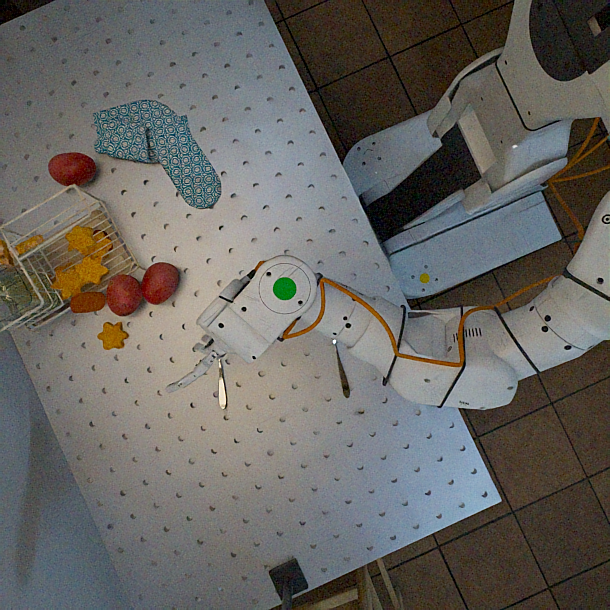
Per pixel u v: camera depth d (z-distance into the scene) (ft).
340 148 5.549
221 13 3.020
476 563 5.361
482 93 2.221
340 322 1.910
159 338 2.943
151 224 2.970
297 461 2.912
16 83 3.006
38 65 3.010
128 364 2.937
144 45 3.013
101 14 3.022
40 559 2.352
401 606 4.973
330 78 5.580
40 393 2.932
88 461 2.915
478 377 1.809
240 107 2.997
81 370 2.937
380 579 5.358
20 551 2.255
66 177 2.801
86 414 2.926
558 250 5.495
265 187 2.977
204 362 2.265
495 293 5.479
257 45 3.011
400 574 5.361
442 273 4.239
